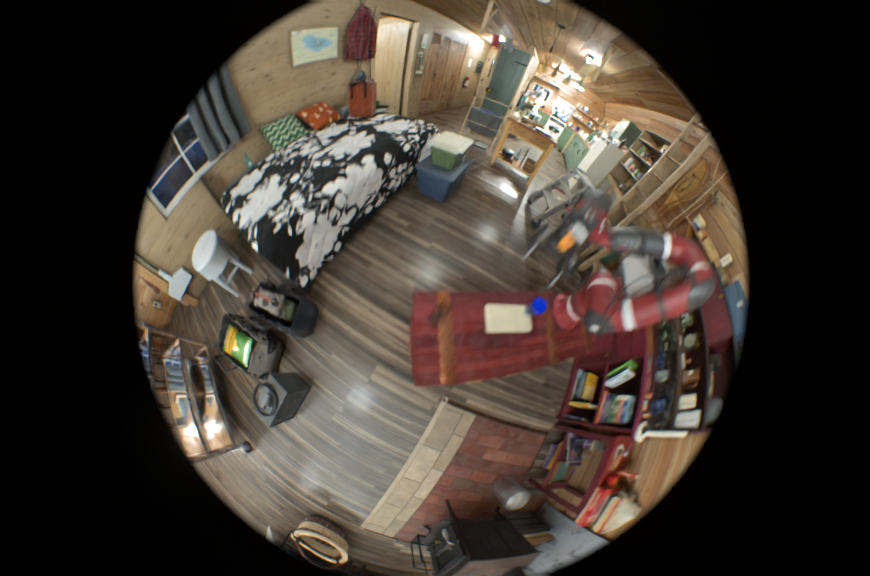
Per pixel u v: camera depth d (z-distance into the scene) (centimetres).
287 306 87.4
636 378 77.7
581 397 102.0
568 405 105.3
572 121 316.2
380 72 171.3
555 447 90.6
